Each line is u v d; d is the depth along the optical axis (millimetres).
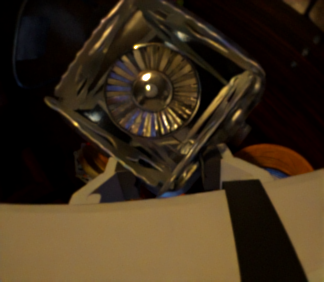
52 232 58
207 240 52
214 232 54
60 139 2194
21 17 622
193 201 67
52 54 1881
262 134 333
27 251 51
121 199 108
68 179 2078
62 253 51
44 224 61
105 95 110
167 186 92
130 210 66
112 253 52
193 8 327
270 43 281
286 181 68
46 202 1981
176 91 112
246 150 333
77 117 101
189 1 326
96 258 50
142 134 113
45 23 733
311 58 252
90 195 86
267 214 51
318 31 231
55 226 61
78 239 56
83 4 1465
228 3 292
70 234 58
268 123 322
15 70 747
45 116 2273
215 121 94
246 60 84
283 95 295
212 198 67
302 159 285
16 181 2729
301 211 54
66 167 723
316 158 289
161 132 112
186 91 109
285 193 62
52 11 1723
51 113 2166
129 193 109
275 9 256
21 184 2279
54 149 2183
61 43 1752
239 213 54
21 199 1635
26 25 671
